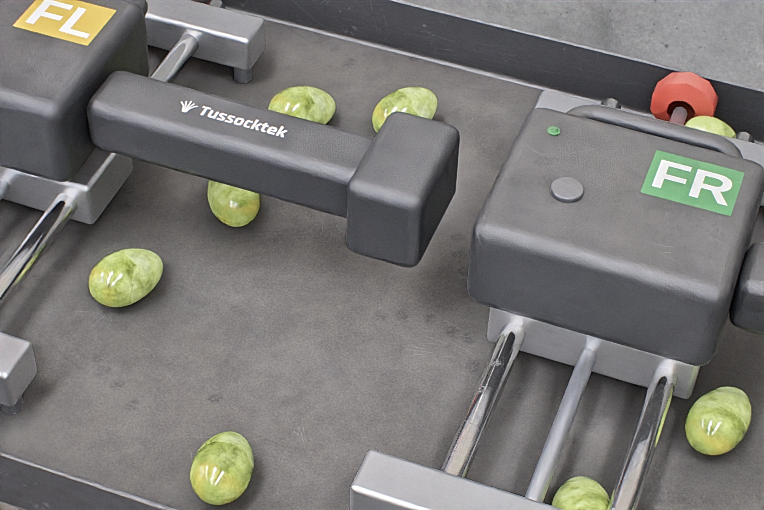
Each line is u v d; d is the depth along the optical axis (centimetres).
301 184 109.1
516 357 111.4
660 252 100.6
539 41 135.5
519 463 109.7
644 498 108.0
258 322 118.3
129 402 112.5
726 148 112.2
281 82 138.2
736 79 144.8
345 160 108.1
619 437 111.6
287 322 118.3
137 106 111.5
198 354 115.9
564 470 109.4
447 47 139.5
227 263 122.5
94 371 114.4
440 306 120.0
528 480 108.7
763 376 116.0
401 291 120.9
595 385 114.9
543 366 116.0
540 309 104.6
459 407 113.1
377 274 122.1
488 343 117.5
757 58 142.5
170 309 118.9
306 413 112.3
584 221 102.4
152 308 118.9
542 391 114.4
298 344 116.8
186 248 123.5
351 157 108.4
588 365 110.4
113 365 114.9
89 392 113.0
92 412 111.8
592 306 102.7
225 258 122.9
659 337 102.4
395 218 105.1
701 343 101.5
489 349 117.1
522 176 105.3
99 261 117.3
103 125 112.2
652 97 131.3
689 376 109.7
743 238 102.3
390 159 106.5
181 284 120.8
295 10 142.9
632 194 104.4
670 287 99.4
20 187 121.8
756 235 126.4
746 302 101.8
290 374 114.8
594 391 114.5
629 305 101.4
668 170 106.0
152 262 117.9
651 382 109.6
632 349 109.9
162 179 129.0
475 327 118.6
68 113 110.3
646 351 103.9
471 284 105.6
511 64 138.3
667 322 101.2
